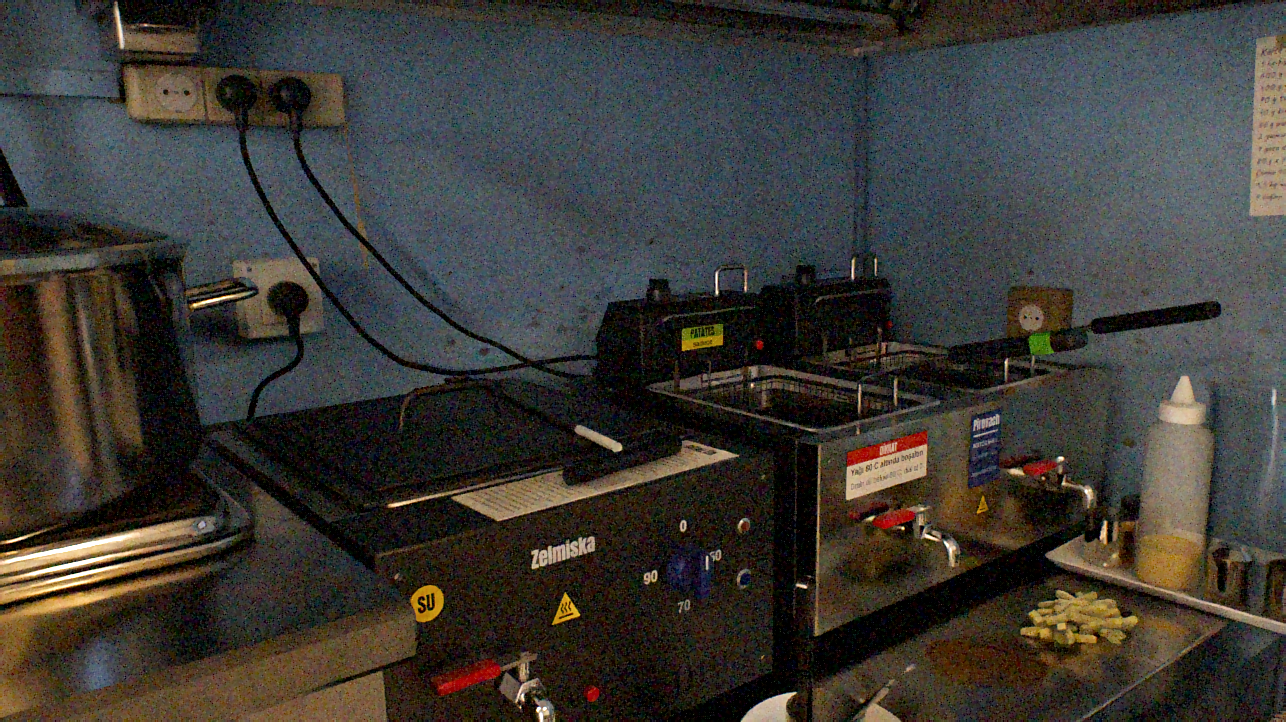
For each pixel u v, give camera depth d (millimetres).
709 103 1424
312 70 1071
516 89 1228
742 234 1499
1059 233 1397
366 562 669
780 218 1545
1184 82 1241
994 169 1465
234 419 1070
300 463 845
